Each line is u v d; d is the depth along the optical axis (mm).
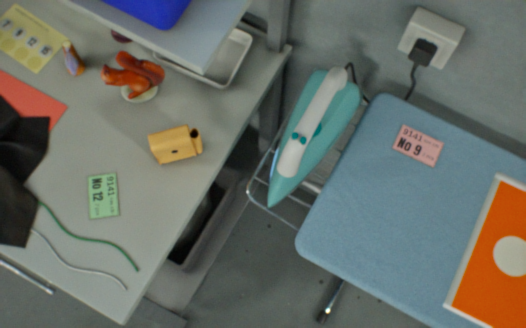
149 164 1082
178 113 1116
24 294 1834
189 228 1661
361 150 1065
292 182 1021
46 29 1171
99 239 1035
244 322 1815
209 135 1102
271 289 1849
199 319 1816
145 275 1016
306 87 1059
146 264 1022
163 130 998
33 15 1181
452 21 900
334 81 969
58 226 1042
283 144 1030
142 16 724
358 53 1114
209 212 1729
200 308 1827
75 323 1808
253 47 1165
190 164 1083
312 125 949
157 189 1067
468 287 987
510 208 1033
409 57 937
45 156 1085
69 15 1183
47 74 1139
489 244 1011
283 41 1140
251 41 1135
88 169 1077
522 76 928
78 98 1124
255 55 1159
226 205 1679
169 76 1141
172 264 1511
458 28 894
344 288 1853
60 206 1054
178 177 1075
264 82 1140
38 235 1034
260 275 1863
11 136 1093
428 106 1152
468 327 966
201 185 1070
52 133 1100
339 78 978
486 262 1001
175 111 1117
